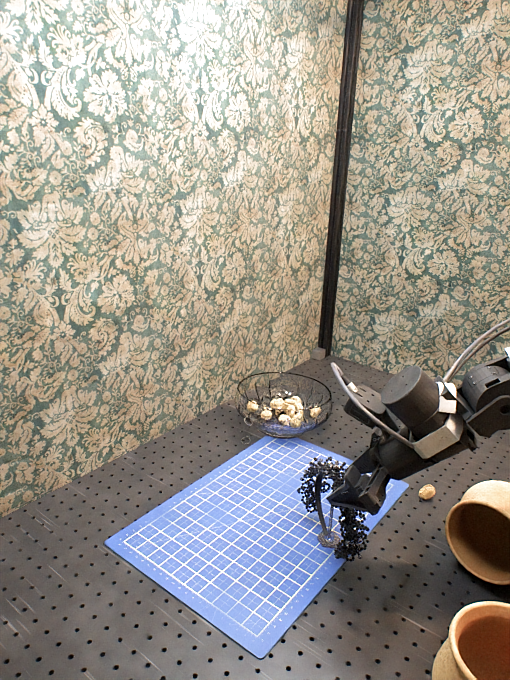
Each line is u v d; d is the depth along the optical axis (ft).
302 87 3.860
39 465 2.830
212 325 3.701
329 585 2.378
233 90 3.306
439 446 2.013
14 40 2.212
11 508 2.756
